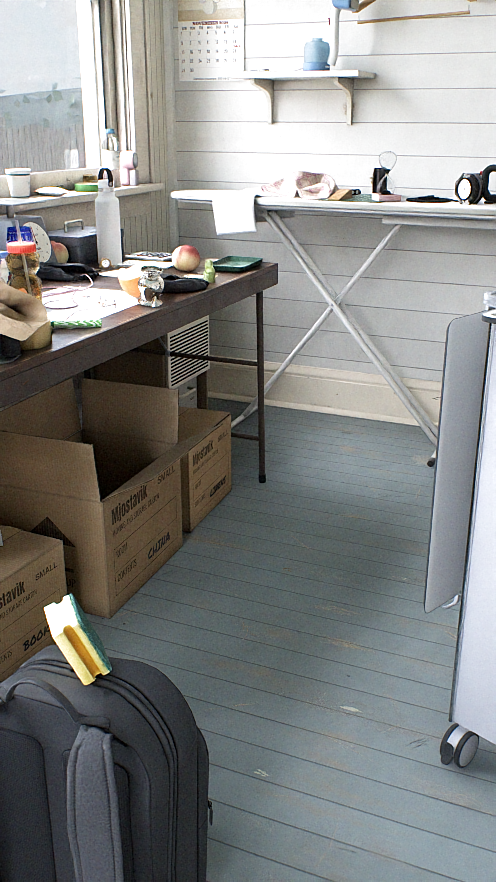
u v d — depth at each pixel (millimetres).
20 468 2069
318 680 1907
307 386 3639
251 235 3538
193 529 2601
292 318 3586
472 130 3075
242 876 1415
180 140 3525
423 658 1986
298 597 2237
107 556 2080
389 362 3482
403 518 2679
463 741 1621
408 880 1408
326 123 3270
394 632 2086
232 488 2891
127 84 3197
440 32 3012
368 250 3366
